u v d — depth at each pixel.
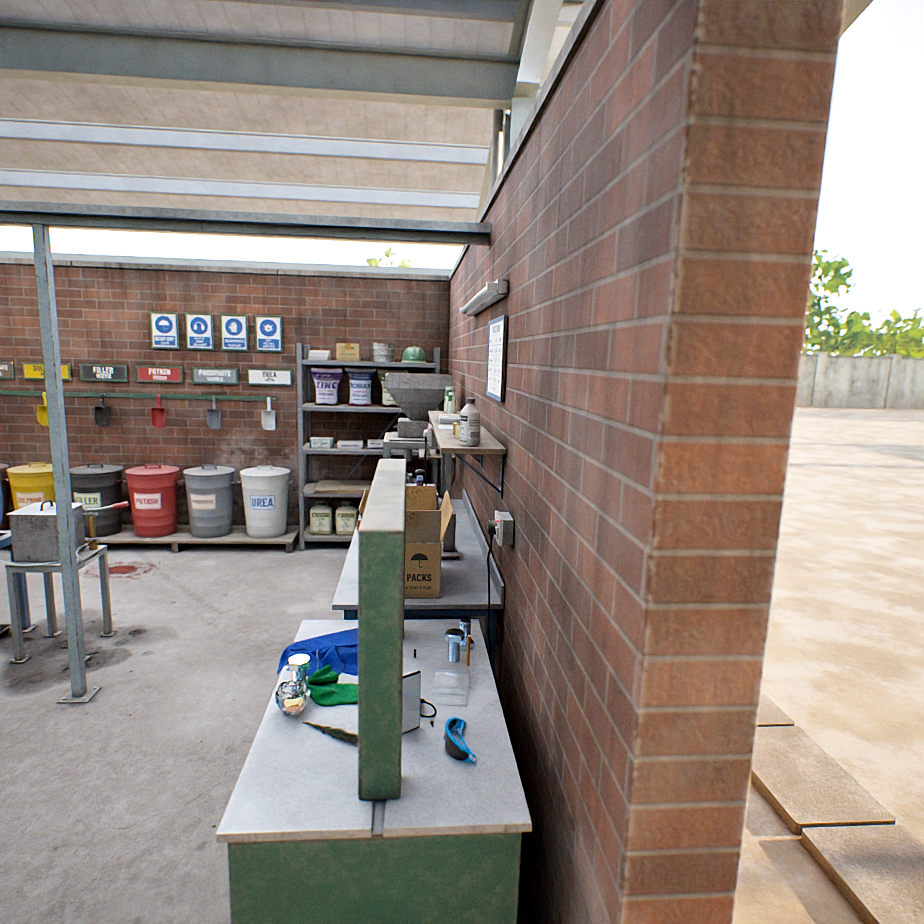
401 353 5.634
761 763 2.622
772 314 0.863
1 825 2.229
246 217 2.683
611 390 1.097
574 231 1.362
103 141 7.855
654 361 0.907
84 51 5.578
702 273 0.846
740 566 0.926
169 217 2.658
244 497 5.371
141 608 4.121
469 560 2.708
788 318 0.866
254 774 1.357
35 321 5.339
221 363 5.523
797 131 0.823
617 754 1.039
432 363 5.454
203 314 5.422
